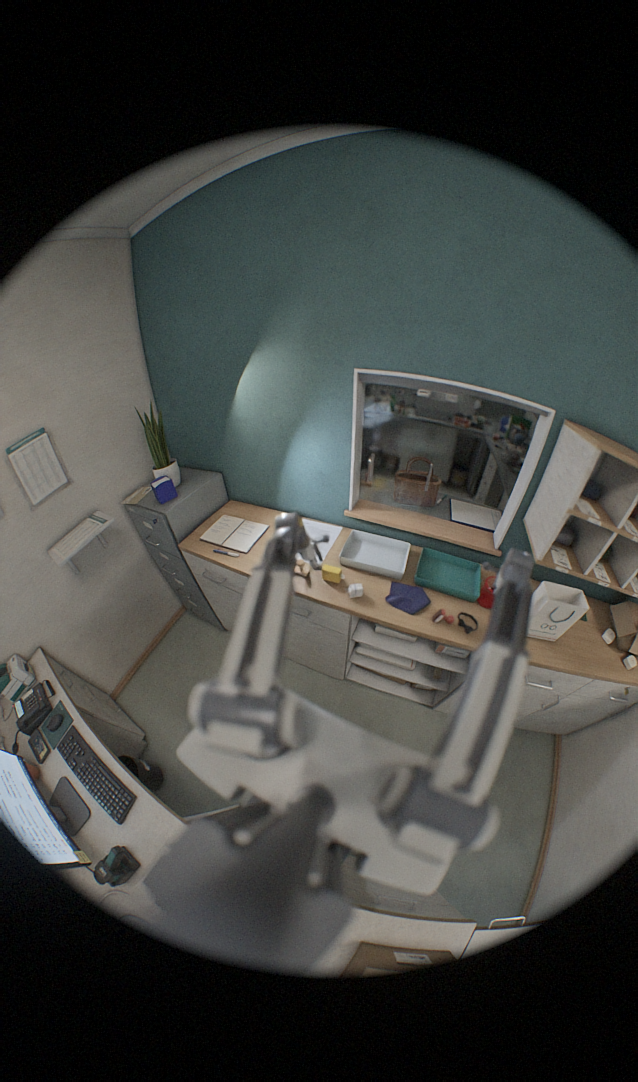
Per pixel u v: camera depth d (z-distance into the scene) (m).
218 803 0.939
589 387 0.467
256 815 0.280
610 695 0.622
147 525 1.203
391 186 0.274
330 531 1.238
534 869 0.478
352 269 0.528
